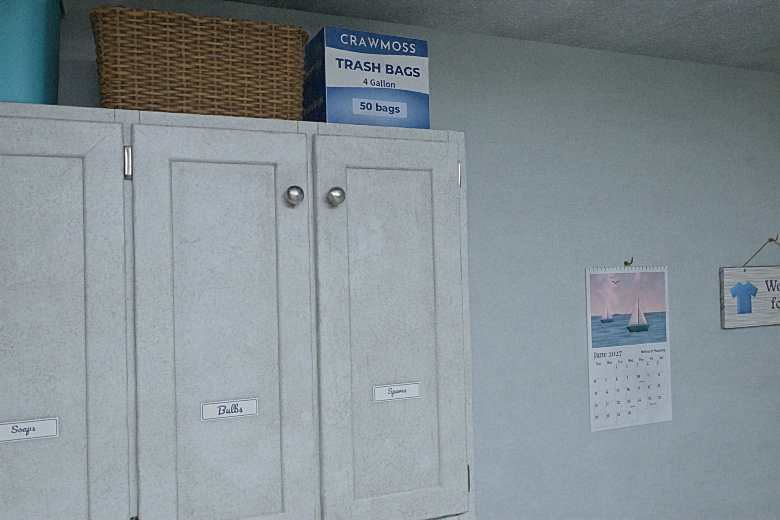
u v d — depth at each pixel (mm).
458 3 1420
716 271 1885
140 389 990
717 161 1900
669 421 1800
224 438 1037
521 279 1632
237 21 1095
